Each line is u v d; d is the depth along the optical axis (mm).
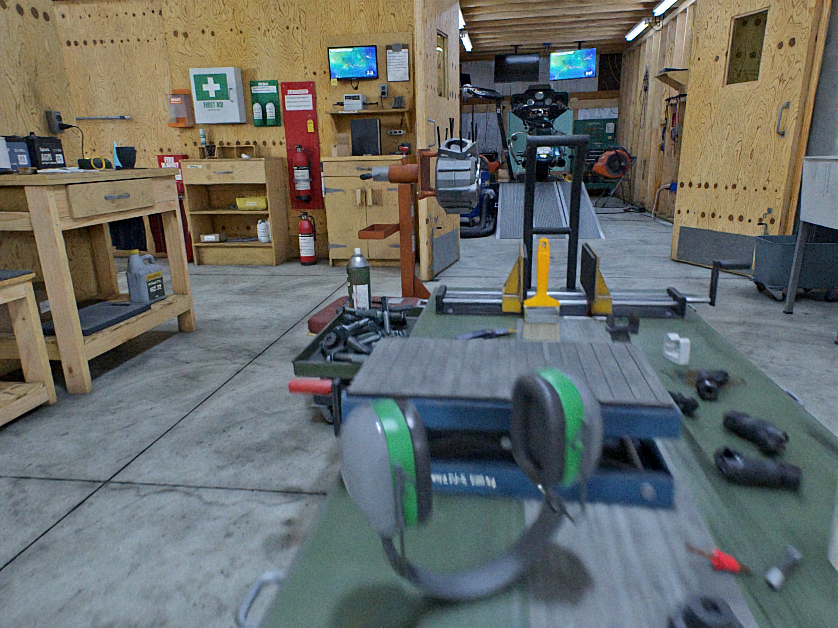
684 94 6594
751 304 3562
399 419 481
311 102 5059
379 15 4800
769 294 3777
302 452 1954
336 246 4960
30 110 2845
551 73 9661
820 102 4079
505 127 11166
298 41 4950
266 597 1329
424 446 477
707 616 495
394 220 4825
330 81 4988
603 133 10892
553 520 584
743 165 4177
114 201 2612
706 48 4369
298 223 5390
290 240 5447
